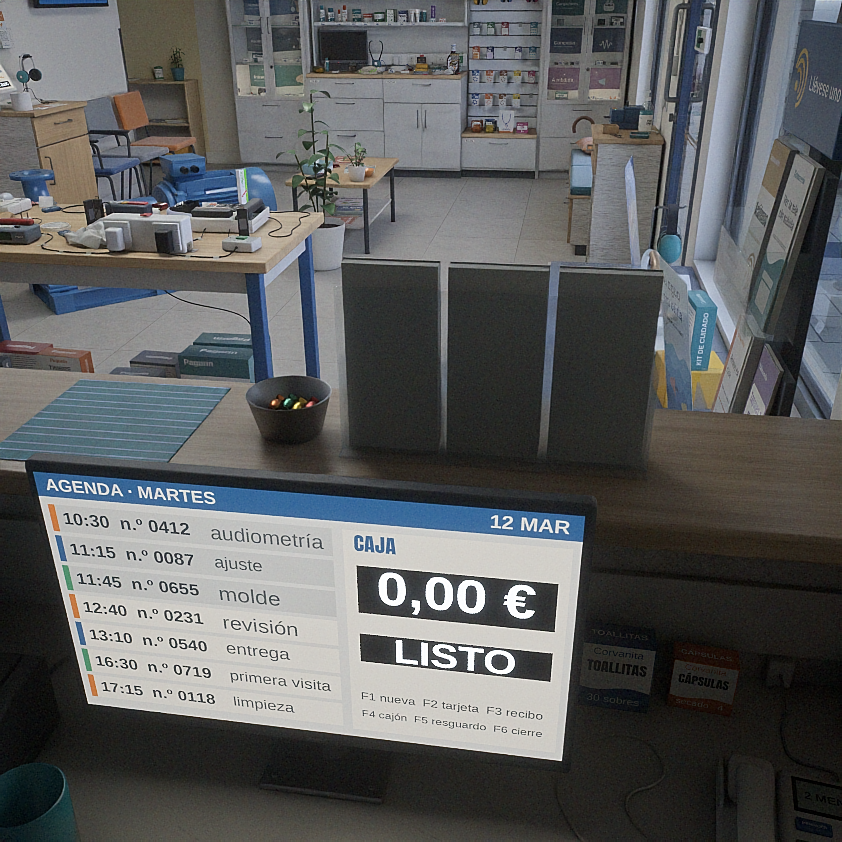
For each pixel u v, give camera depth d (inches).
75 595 34.13
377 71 301.72
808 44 44.02
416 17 303.70
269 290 196.73
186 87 322.68
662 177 177.51
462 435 36.67
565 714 32.86
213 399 42.35
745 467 36.17
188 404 41.84
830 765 38.39
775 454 37.18
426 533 30.16
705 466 36.26
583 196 215.16
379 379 36.11
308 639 33.23
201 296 192.98
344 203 244.78
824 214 40.12
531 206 273.59
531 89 313.84
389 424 36.70
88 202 109.46
